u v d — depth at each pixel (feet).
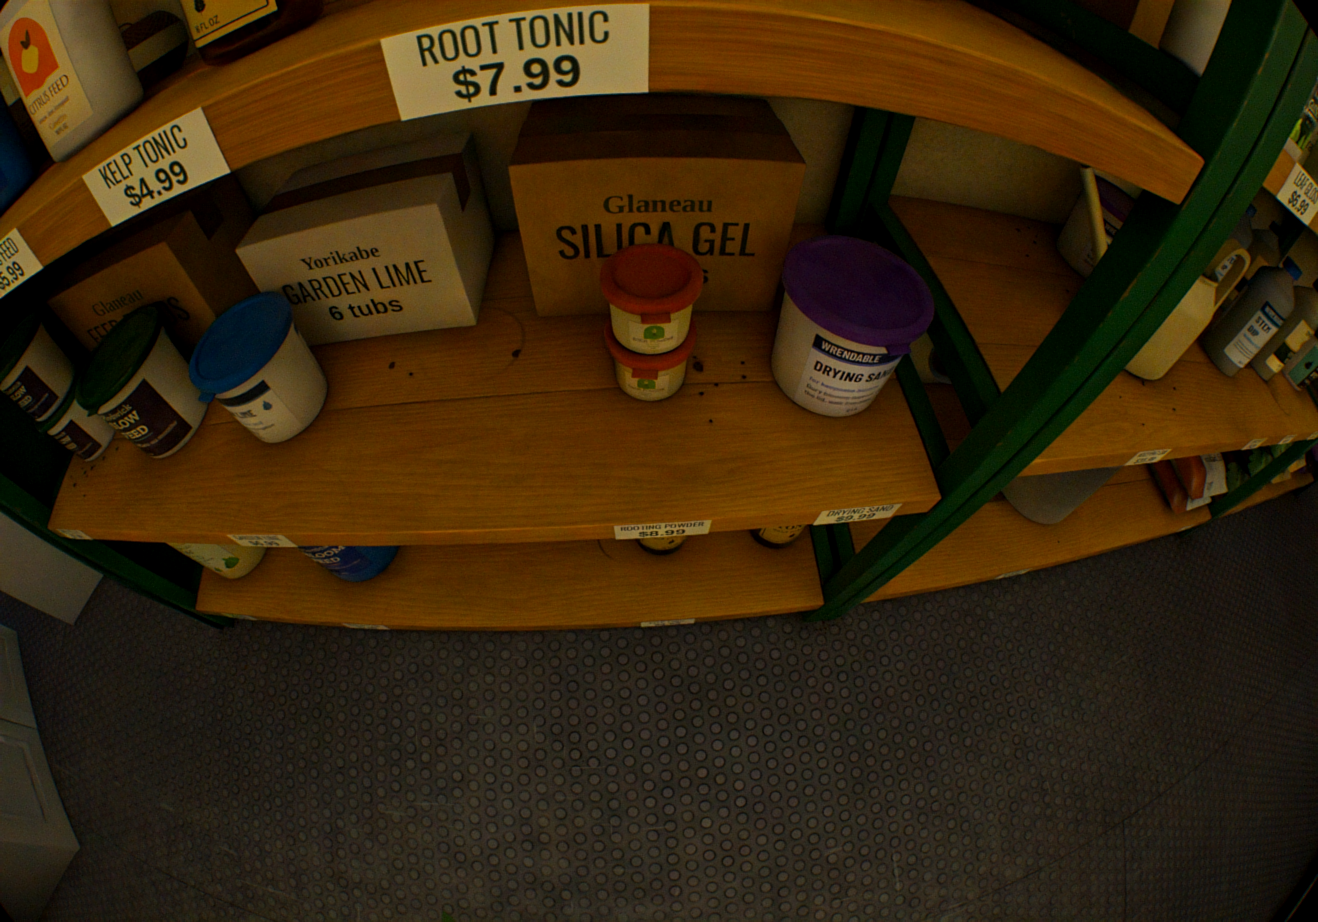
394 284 1.536
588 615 2.428
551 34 0.377
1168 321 1.205
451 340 1.717
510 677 2.646
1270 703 2.008
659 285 1.249
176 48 0.674
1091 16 0.566
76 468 1.420
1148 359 1.362
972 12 0.674
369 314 1.634
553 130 1.369
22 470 1.167
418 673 2.627
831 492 1.421
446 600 2.444
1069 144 0.449
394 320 1.677
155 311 1.268
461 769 2.360
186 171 0.396
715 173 1.306
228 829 1.946
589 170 1.282
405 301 1.609
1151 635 2.586
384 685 2.574
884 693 2.583
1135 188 1.714
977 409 1.387
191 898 1.594
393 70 0.379
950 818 2.156
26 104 0.298
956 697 2.537
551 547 2.607
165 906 1.485
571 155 1.270
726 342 1.710
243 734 2.301
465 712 2.529
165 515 1.333
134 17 0.741
